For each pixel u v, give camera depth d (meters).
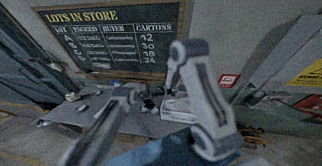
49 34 0.902
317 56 0.534
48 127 1.163
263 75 0.737
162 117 0.850
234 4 0.560
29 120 1.828
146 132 0.785
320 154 1.258
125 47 0.847
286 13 0.552
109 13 0.679
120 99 0.356
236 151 0.339
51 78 1.308
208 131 0.261
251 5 0.552
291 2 0.519
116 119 0.301
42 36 0.930
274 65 0.662
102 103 1.083
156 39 0.755
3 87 1.847
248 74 0.862
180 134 0.396
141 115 0.929
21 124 1.771
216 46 0.739
